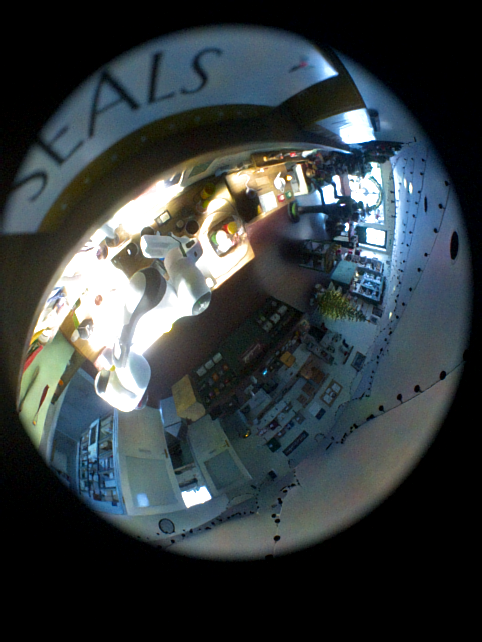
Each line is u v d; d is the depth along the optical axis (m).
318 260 2.743
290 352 2.210
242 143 0.089
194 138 0.070
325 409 2.137
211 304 2.195
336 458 0.532
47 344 0.336
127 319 0.239
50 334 0.293
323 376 2.711
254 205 1.163
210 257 1.052
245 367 1.834
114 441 0.904
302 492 0.402
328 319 3.826
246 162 0.783
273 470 1.543
